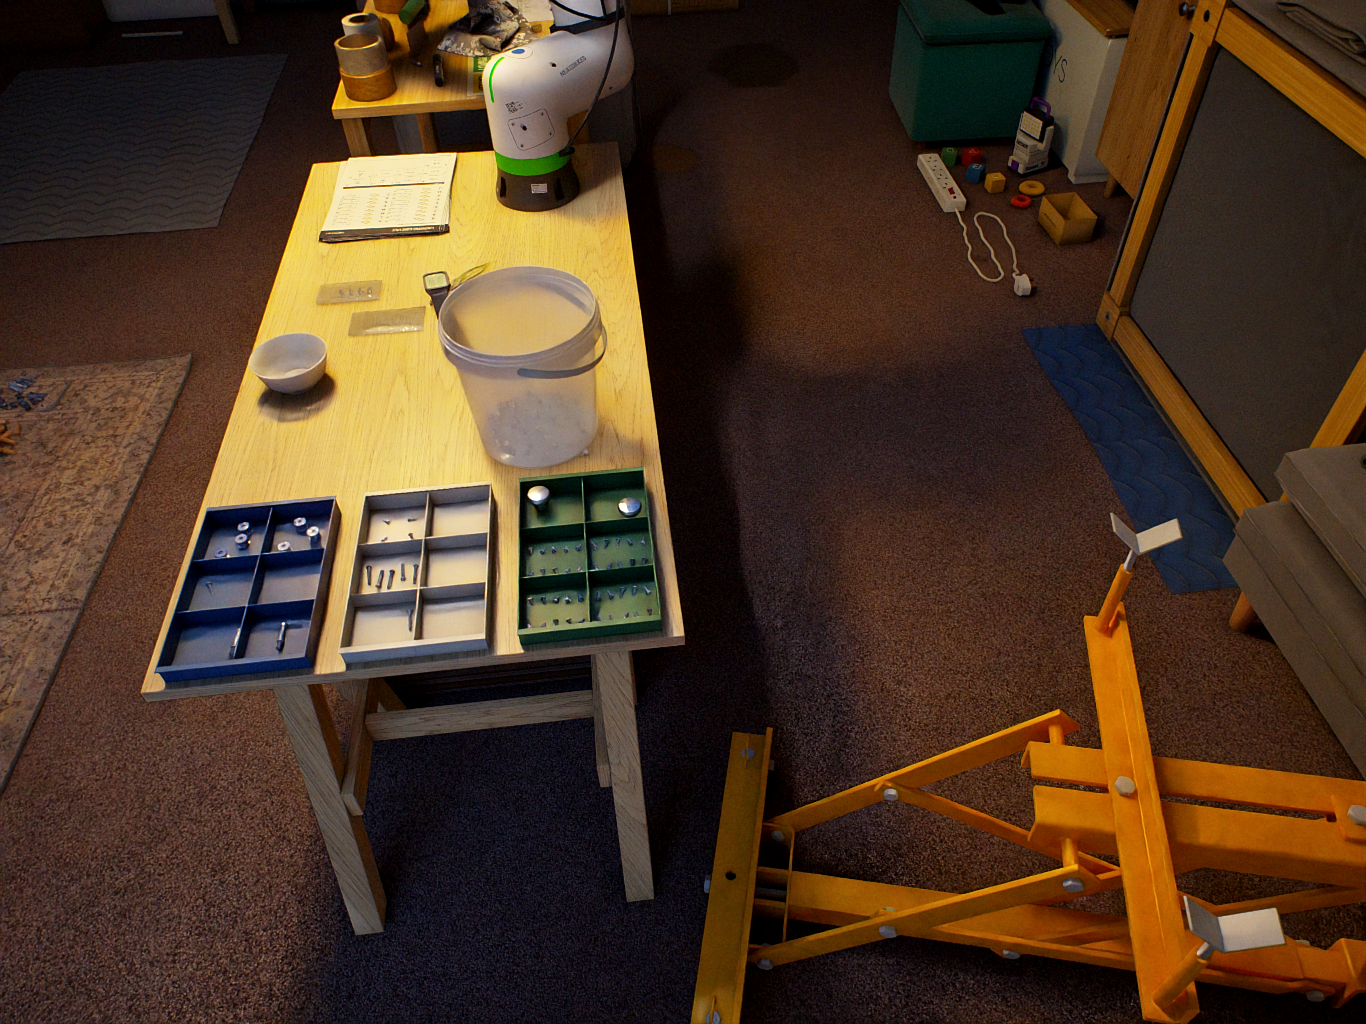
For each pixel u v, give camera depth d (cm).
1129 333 241.0
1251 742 172.2
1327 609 156.9
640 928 152.2
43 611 197.8
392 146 339.6
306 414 140.7
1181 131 212.8
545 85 166.4
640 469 127.1
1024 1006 143.2
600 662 132.1
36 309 274.9
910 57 318.6
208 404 243.9
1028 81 311.8
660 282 277.1
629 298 159.2
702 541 208.2
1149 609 192.9
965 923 143.0
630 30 305.0
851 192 310.1
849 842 161.1
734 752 161.8
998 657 185.9
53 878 160.0
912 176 316.4
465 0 232.9
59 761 175.0
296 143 343.0
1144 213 229.2
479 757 173.6
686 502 216.4
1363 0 177.1
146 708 182.3
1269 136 187.5
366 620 114.2
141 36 416.3
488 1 210.9
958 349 252.4
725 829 152.5
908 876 157.0
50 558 208.1
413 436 136.9
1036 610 193.4
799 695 181.0
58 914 155.9
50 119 360.6
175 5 427.7
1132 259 236.4
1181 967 92.2
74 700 183.9
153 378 250.5
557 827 164.1
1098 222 294.1
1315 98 171.7
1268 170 188.8
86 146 344.5
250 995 146.7
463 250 170.6
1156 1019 97.2
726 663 186.4
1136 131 273.7
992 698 179.6
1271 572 168.9
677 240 292.5
